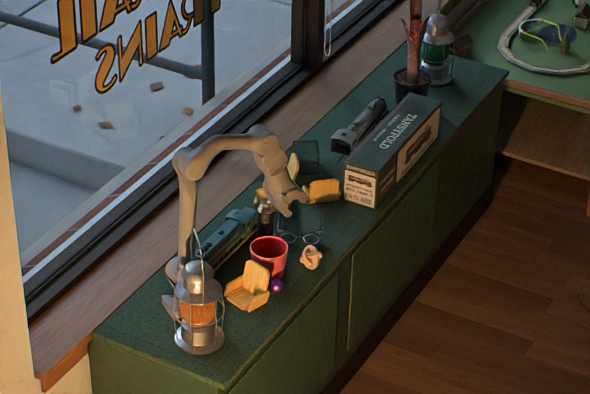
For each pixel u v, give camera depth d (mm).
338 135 4367
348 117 4651
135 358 3663
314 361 4098
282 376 3909
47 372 3561
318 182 4160
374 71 4919
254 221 4058
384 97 4767
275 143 3653
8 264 3323
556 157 5300
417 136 4353
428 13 5312
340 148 4410
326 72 4907
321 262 3977
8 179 3223
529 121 5520
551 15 5608
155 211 4164
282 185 3780
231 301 3813
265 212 3953
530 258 4988
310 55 4884
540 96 5055
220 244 3903
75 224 4156
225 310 3788
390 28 5200
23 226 5092
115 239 4019
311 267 3937
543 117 5548
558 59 5294
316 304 3979
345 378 4379
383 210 4205
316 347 4079
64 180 5351
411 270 4656
